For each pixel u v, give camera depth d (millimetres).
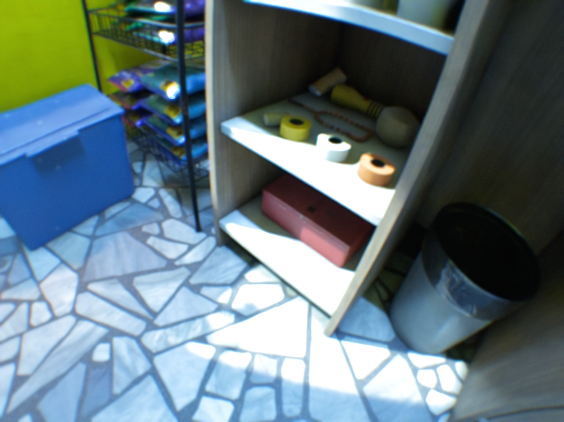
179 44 477
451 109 292
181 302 670
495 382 439
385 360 613
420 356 621
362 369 595
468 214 590
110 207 861
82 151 682
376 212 415
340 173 474
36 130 607
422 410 525
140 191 928
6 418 422
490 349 551
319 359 606
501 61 477
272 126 564
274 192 697
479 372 527
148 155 1077
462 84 276
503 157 570
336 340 643
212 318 651
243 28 463
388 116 526
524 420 356
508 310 415
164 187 956
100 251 739
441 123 276
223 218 735
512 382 391
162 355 570
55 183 660
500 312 418
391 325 680
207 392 529
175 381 535
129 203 883
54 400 452
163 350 580
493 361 501
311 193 709
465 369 594
